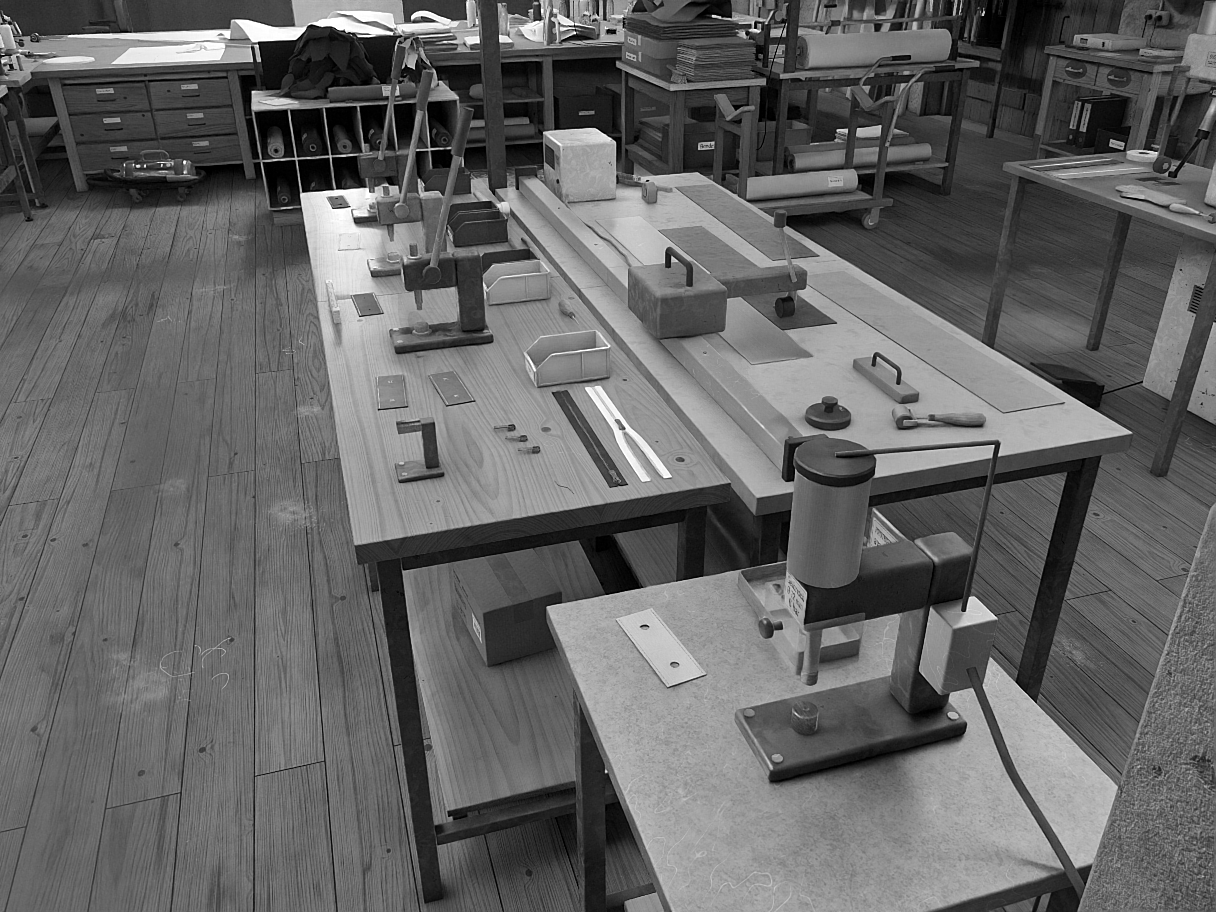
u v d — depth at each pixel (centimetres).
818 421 198.1
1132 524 324.4
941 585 115.6
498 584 238.5
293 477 356.1
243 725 248.4
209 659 270.3
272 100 620.2
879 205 613.1
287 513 335.0
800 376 220.9
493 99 355.8
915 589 114.7
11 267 567.5
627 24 669.3
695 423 201.5
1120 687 257.5
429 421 172.3
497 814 201.0
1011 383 216.0
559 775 207.1
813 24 627.0
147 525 329.3
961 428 198.5
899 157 668.6
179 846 216.7
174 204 685.0
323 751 240.5
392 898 204.8
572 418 194.6
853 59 623.5
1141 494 340.6
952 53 646.1
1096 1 755.1
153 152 683.1
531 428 191.5
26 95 822.0
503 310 247.3
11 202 692.9
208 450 374.4
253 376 433.1
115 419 397.8
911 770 120.6
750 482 180.8
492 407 199.6
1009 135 859.6
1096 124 694.3
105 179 687.2
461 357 221.9
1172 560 306.6
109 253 589.1
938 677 117.0
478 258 221.7
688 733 126.3
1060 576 214.1
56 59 715.1
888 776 119.8
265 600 293.1
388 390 206.4
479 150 827.6
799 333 243.0
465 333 228.4
